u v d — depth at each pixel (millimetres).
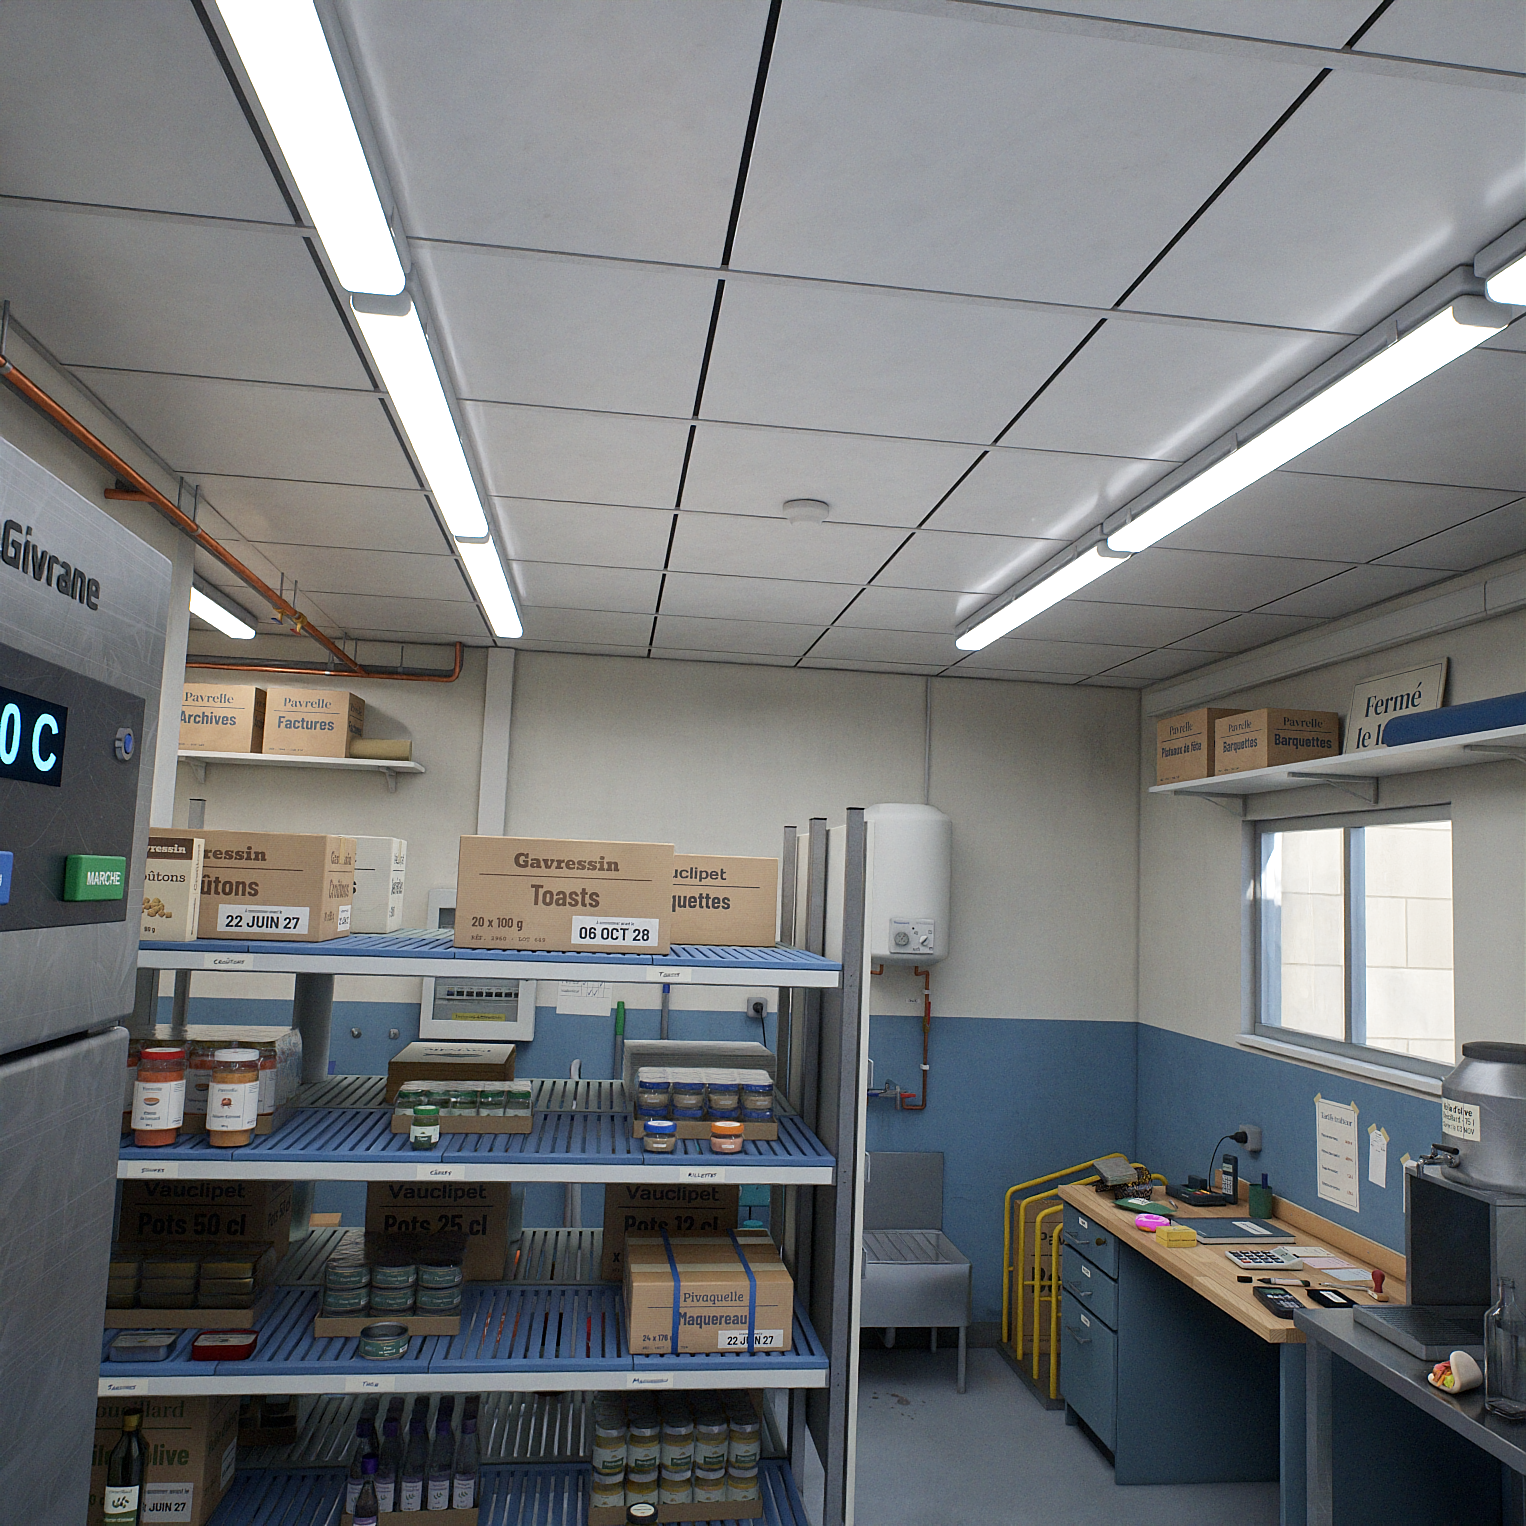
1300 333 1943
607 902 2437
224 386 2339
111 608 670
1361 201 1579
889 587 3680
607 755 4961
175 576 2953
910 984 5039
